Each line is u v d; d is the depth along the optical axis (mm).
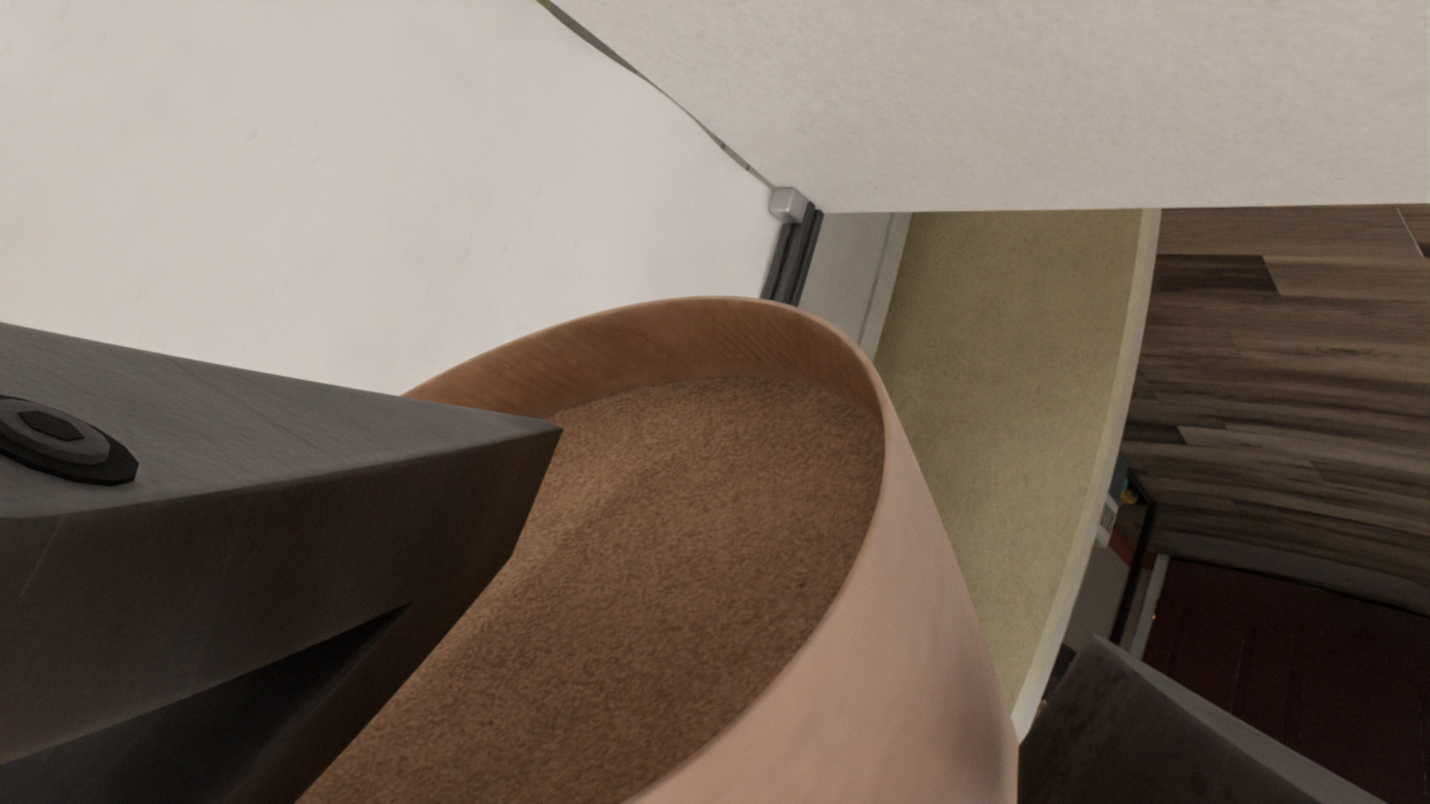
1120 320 1432
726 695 62
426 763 71
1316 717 3349
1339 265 1630
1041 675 1337
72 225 554
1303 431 2305
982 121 565
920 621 57
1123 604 3294
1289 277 1735
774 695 50
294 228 608
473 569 73
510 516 75
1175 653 3751
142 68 571
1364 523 2709
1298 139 410
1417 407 1980
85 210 557
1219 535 3403
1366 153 399
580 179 699
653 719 63
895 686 54
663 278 727
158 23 575
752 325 85
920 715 56
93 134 559
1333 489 2565
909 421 1731
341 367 618
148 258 572
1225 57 392
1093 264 1521
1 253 537
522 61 681
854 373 73
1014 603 1388
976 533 1515
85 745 55
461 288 660
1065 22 447
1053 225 1624
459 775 68
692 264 744
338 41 620
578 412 100
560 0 673
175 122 579
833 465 74
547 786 63
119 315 565
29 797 51
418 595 65
